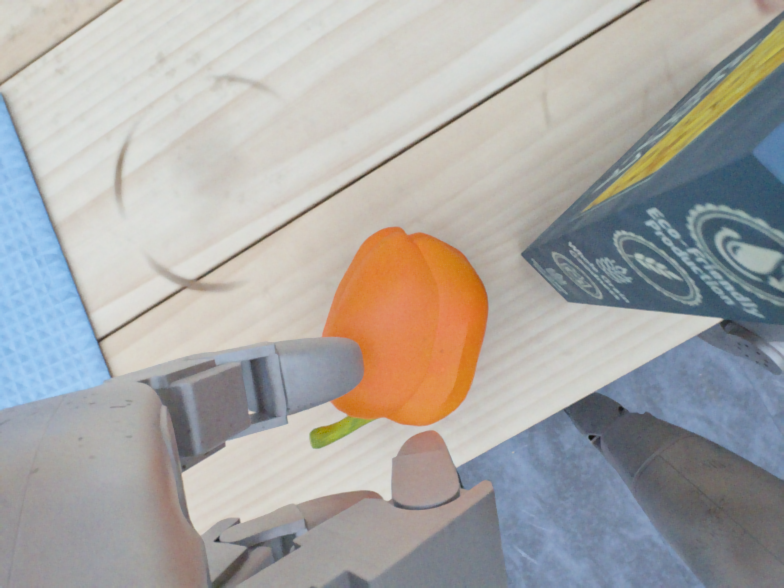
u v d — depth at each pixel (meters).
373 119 0.259
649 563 0.965
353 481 0.261
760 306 0.093
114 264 0.274
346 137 0.261
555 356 0.251
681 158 0.101
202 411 0.126
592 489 0.975
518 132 0.252
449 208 0.256
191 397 0.124
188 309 0.270
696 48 0.243
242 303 0.267
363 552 0.081
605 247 0.137
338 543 0.085
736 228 0.079
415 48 0.257
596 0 0.248
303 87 0.263
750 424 0.945
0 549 0.056
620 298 0.166
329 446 0.262
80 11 0.276
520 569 0.989
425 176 0.257
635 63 0.246
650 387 0.963
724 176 0.071
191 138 0.269
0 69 0.281
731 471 0.365
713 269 0.096
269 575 0.078
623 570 0.970
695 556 0.345
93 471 0.069
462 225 0.255
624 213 0.109
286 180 0.264
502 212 0.253
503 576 0.096
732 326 0.617
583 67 0.249
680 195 0.085
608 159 0.248
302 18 0.263
